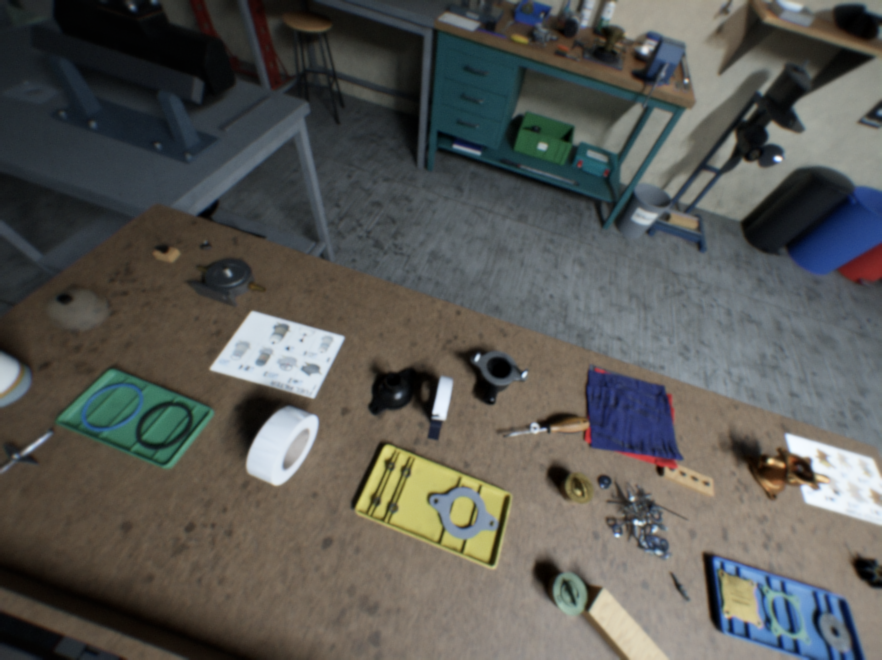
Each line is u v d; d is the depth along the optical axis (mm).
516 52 1887
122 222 1695
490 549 574
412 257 2133
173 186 976
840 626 587
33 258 1501
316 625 493
